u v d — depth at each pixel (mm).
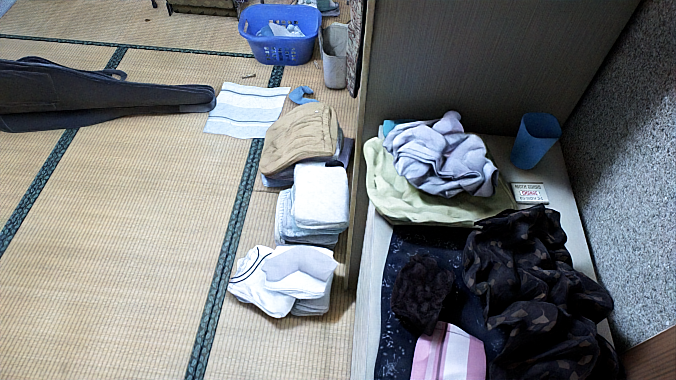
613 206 725
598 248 758
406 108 887
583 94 858
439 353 599
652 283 616
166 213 1810
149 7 2670
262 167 1812
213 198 1859
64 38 2474
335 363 1477
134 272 1653
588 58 755
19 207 1810
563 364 516
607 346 575
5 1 2662
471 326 641
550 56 759
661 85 635
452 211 718
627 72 721
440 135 790
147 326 1536
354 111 2184
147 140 2041
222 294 1610
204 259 1691
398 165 751
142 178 1912
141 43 2463
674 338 549
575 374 517
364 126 940
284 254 1539
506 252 659
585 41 730
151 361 1468
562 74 786
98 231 1753
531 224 658
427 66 801
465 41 752
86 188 1874
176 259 1689
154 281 1634
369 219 1054
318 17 2285
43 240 1724
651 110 652
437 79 822
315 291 1464
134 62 2366
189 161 1973
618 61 749
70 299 1587
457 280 679
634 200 672
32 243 1715
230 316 1563
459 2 697
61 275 1640
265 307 1489
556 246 666
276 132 1886
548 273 606
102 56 2389
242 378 1443
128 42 2466
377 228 770
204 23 2587
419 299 627
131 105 2030
